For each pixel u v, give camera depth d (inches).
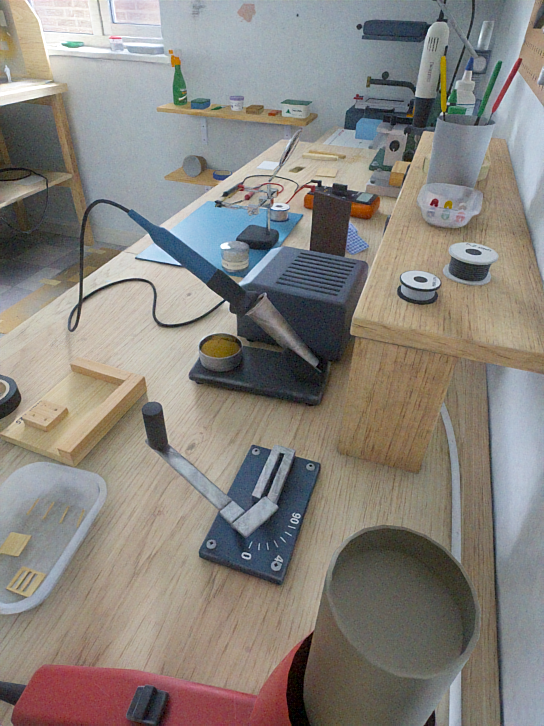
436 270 17.06
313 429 19.15
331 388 21.20
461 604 4.51
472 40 71.81
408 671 3.77
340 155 52.04
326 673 4.65
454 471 17.30
